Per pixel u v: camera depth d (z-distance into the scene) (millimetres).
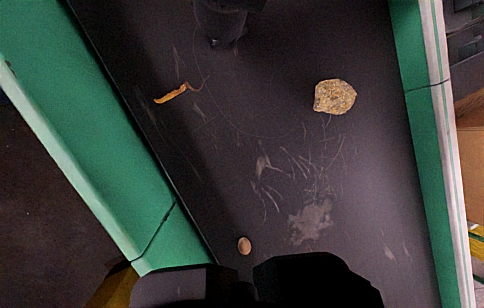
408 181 296
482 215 410
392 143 276
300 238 272
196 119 212
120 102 207
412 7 223
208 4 143
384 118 265
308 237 275
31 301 958
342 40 231
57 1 174
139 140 210
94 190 114
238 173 234
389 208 298
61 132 108
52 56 131
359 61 241
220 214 239
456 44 581
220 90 212
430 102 248
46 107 106
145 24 186
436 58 223
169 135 209
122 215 126
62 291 981
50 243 927
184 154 216
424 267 342
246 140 229
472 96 415
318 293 50
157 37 190
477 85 546
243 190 240
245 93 218
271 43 214
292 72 225
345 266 63
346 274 59
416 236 322
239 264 259
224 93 213
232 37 190
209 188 230
